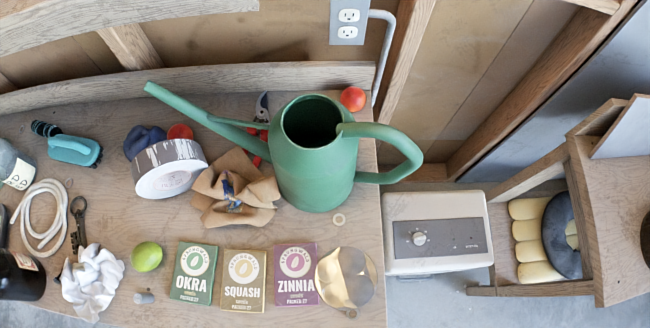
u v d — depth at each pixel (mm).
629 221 627
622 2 460
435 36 746
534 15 654
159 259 587
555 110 872
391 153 1448
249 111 739
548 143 1109
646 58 584
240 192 618
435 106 1063
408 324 1344
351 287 442
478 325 1336
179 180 640
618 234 616
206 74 682
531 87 856
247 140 581
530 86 861
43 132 682
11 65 694
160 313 577
